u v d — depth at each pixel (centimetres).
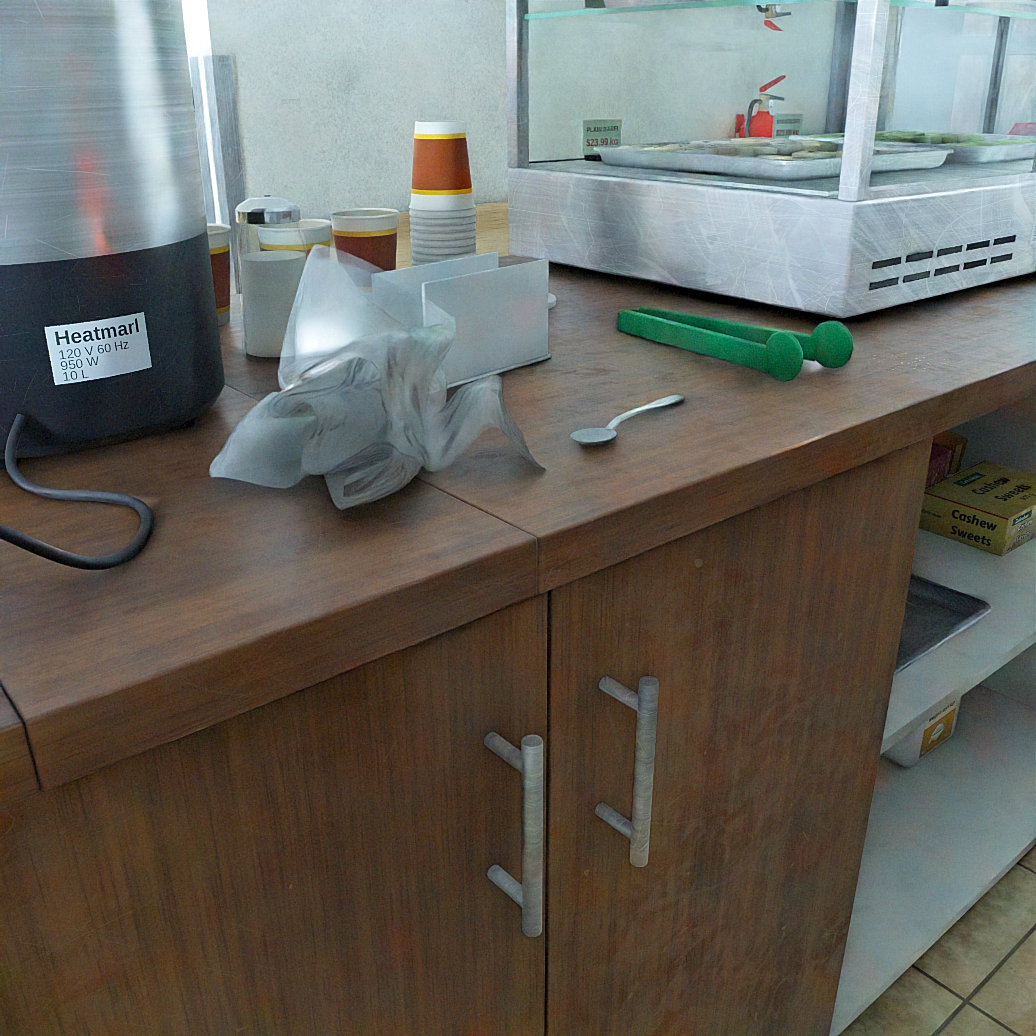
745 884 85.8
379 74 249.7
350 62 243.8
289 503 57.9
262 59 229.9
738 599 71.4
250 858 50.1
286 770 49.9
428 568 50.2
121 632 44.5
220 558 51.4
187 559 51.3
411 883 58.4
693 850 78.2
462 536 53.7
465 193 112.8
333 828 53.1
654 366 84.6
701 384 79.6
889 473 80.0
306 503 57.9
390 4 245.7
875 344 91.3
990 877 139.6
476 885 62.3
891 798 155.5
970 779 159.4
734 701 75.3
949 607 127.6
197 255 66.4
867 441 72.3
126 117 58.4
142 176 60.2
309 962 55.0
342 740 51.7
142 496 59.1
